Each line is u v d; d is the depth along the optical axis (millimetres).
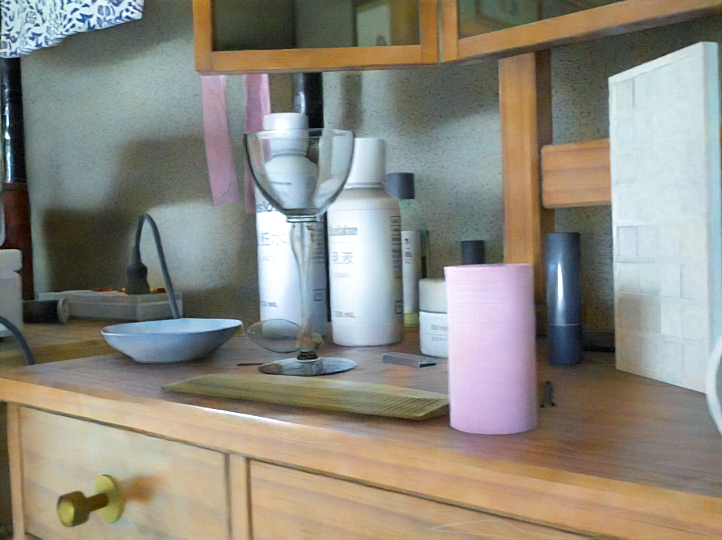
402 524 289
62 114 1231
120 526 415
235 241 976
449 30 582
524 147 574
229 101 970
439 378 407
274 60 586
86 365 500
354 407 329
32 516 479
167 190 1062
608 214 661
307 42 588
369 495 299
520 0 545
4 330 640
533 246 574
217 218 996
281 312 593
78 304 828
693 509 212
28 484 481
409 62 588
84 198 1201
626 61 644
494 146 729
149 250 1097
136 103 1099
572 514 236
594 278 672
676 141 358
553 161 565
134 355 496
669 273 368
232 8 587
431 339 481
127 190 1125
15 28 1123
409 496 287
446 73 760
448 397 333
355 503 304
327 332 634
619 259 407
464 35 576
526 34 541
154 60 1067
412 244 641
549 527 251
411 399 337
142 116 1091
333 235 546
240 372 450
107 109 1148
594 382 381
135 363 501
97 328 736
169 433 368
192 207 1029
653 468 240
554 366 431
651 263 382
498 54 567
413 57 588
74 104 1206
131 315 764
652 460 248
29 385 456
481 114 736
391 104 805
